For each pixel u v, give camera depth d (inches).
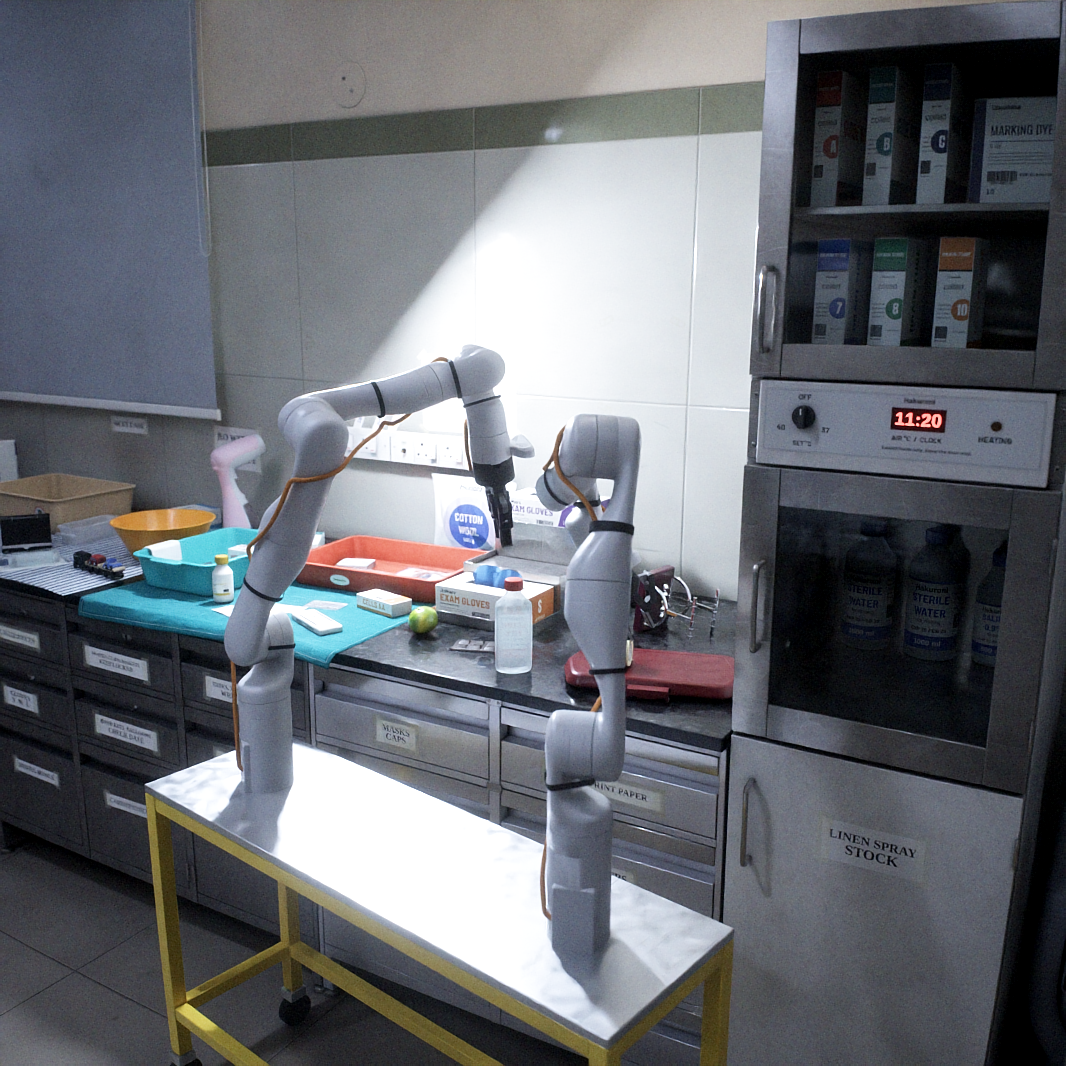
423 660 83.67
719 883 72.76
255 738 75.28
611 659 56.65
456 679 79.78
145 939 102.78
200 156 119.88
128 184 126.29
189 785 77.32
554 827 57.54
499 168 104.29
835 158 64.08
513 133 102.84
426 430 114.55
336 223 115.26
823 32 59.17
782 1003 72.12
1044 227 72.90
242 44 117.29
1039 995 75.34
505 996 55.96
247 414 127.09
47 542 117.20
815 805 68.19
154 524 117.79
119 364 132.90
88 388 136.63
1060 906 76.75
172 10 118.01
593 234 100.70
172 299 126.24
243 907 98.15
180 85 119.41
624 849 77.45
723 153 93.25
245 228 121.72
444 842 69.65
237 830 71.03
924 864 65.39
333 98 112.66
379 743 85.94
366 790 76.69
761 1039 73.47
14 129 134.83
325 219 115.89
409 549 111.28
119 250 129.11
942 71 60.28
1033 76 70.70
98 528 121.03
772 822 69.92
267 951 88.23
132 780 103.33
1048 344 56.62
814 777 67.86
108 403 134.88
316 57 112.74
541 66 100.36
